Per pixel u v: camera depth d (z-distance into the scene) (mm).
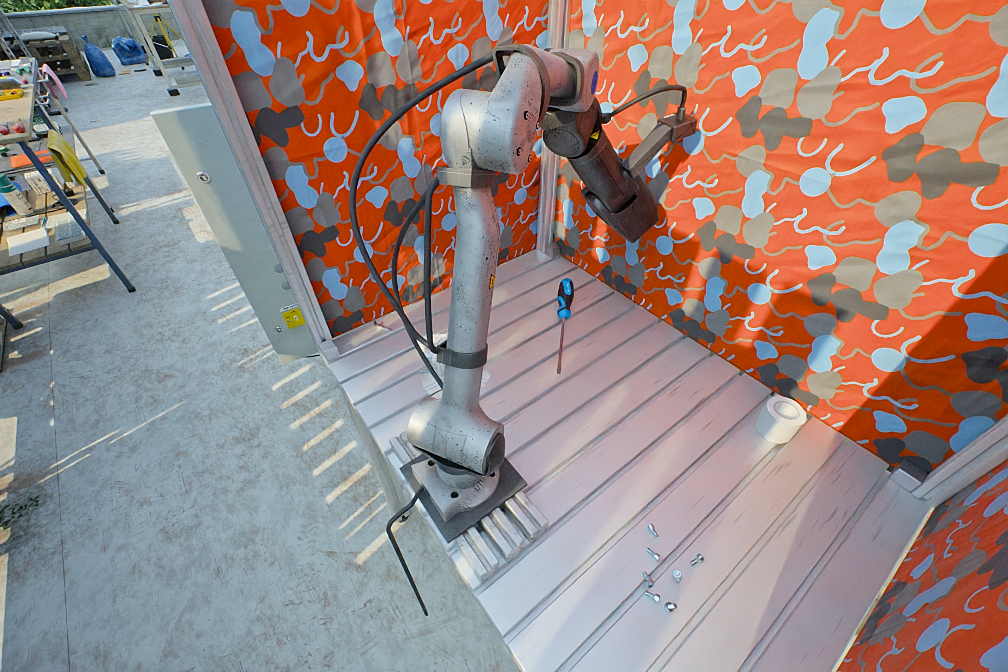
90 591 1234
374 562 1284
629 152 805
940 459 609
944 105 463
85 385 1794
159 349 1944
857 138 533
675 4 634
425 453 553
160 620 1181
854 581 550
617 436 708
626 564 566
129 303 2186
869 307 600
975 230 485
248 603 1209
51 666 1109
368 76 660
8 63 2726
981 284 500
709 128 670
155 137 3933
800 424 663
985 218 475
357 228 450
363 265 835
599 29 747
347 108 666
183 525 1369
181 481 1478
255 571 1269
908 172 509
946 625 367
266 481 1475
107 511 1404
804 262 642
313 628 1164
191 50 506
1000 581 349
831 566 563
